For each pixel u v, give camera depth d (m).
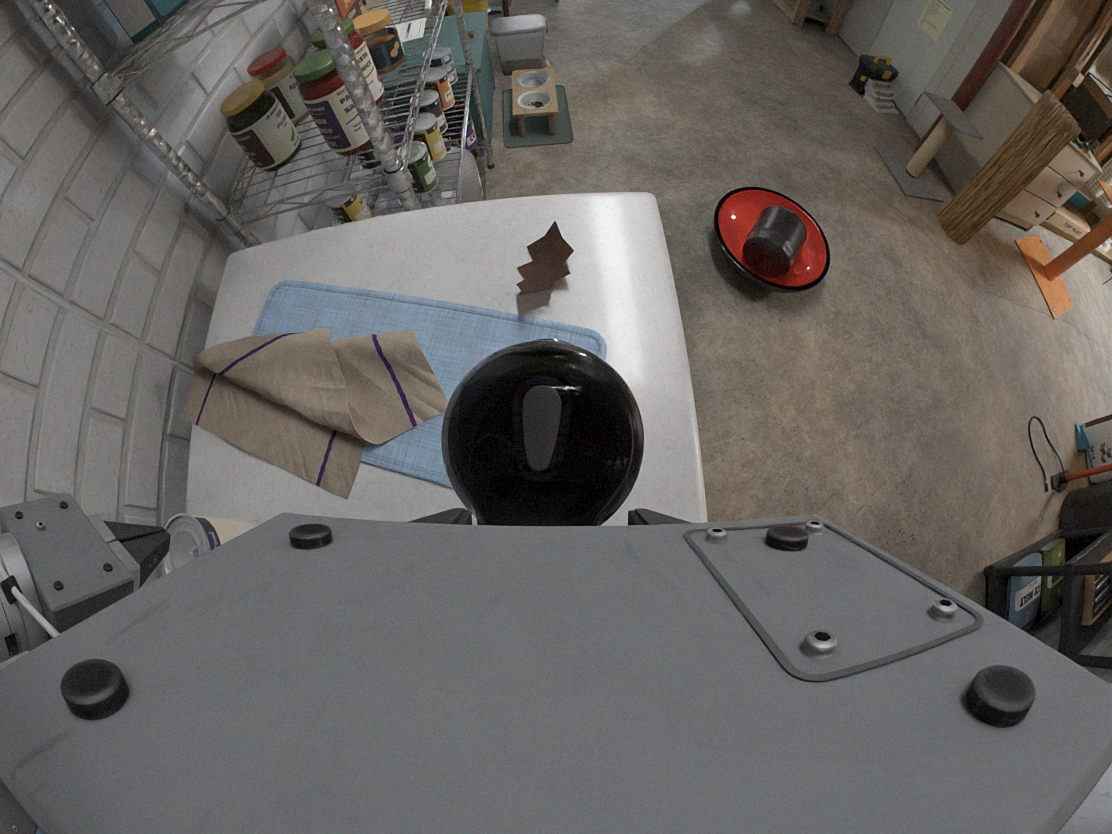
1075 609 0.572
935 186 1.515
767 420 1.267
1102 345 1.247
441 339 0.446
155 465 0.455
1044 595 0.879
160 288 0.463
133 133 0.334
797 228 1.208
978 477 1.163
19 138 0.142
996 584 0.985
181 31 0.340
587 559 0.051
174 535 0.300
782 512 1.196
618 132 1.584
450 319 0.451
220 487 0.421
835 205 1.469
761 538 0.055
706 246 1.425
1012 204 1.276
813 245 1.329
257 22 0.517
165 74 0.349
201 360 0.427
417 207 0.615
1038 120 0.616
